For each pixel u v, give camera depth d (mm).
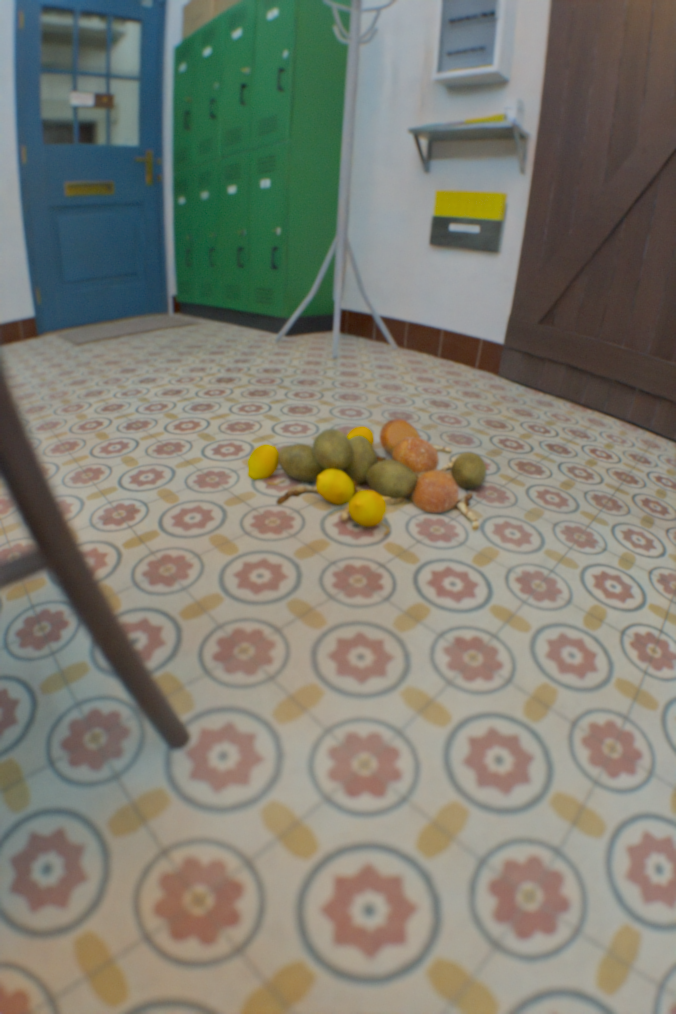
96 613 299
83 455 939
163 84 1992
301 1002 230
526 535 771
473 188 1498
